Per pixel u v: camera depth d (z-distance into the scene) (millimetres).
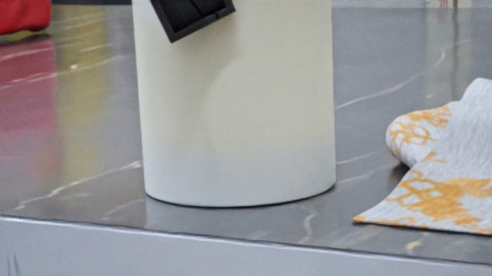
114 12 1218
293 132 484
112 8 1256
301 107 484
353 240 437
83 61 899
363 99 700
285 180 487
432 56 844
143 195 512
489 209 457
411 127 540
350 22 1051
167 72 481
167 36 456
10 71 867
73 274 485
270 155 482
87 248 479
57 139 631
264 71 473
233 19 466
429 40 921
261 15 467
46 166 573
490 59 820
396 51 875
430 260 415
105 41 1004
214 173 484
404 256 419
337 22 1055
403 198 479
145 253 467
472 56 836
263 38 470
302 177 491
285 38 473
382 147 579
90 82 804
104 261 476
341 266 430
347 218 464
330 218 465
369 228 450
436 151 512
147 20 482
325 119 497
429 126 544
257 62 472
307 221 463
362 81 759
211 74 473
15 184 541
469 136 513
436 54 852
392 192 484
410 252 420
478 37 925
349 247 429
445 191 478
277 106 478
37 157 592
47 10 1072
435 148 514
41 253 490
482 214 454
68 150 604
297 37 476
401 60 834
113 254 474
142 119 504
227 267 451
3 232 496
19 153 603
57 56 931
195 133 481
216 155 481
